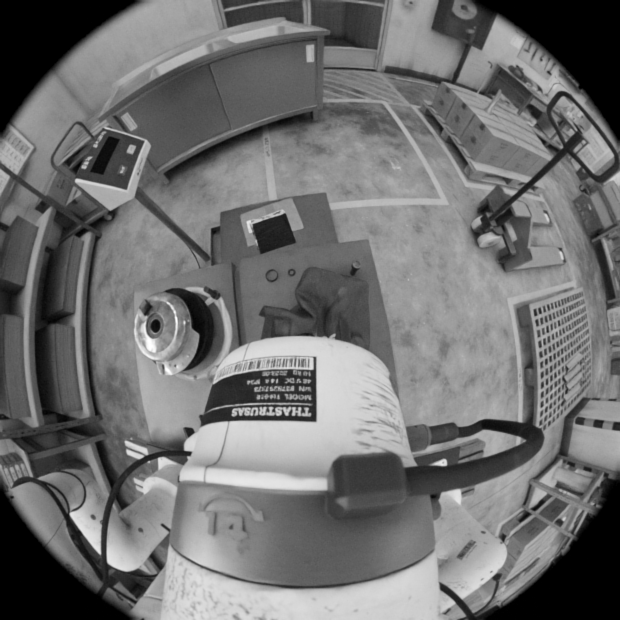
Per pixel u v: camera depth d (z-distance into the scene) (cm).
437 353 114.9
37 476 32.5
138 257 129.9
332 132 143.0
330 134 142.5
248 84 90.2
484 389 109.7
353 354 8.0
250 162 139.1
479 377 111.2
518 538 59.2
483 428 7.4
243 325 46.7
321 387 6.5
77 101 78.8
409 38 104.9
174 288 43.9
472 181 134.6
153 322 37.7
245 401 6.2
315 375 6.8
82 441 83.6
